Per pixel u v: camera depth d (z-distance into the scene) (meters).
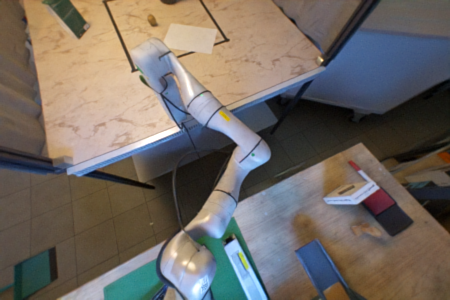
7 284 1.253
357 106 1.547
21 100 0.672
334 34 0.812
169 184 1.512
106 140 0.687
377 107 1.502
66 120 0.722
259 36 0.940
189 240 0.306
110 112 0.740
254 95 0.786
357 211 0.618
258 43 0.919
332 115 1.808
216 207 0.332
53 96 0.769
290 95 1.616
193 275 0.254
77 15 0.883
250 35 0.943
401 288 0.537
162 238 1.346
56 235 1.361
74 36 0.896
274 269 0.547
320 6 0.822
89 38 0.918
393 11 1.023
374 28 0.972
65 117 0.728
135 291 0.525
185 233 0.301
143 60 0.425
